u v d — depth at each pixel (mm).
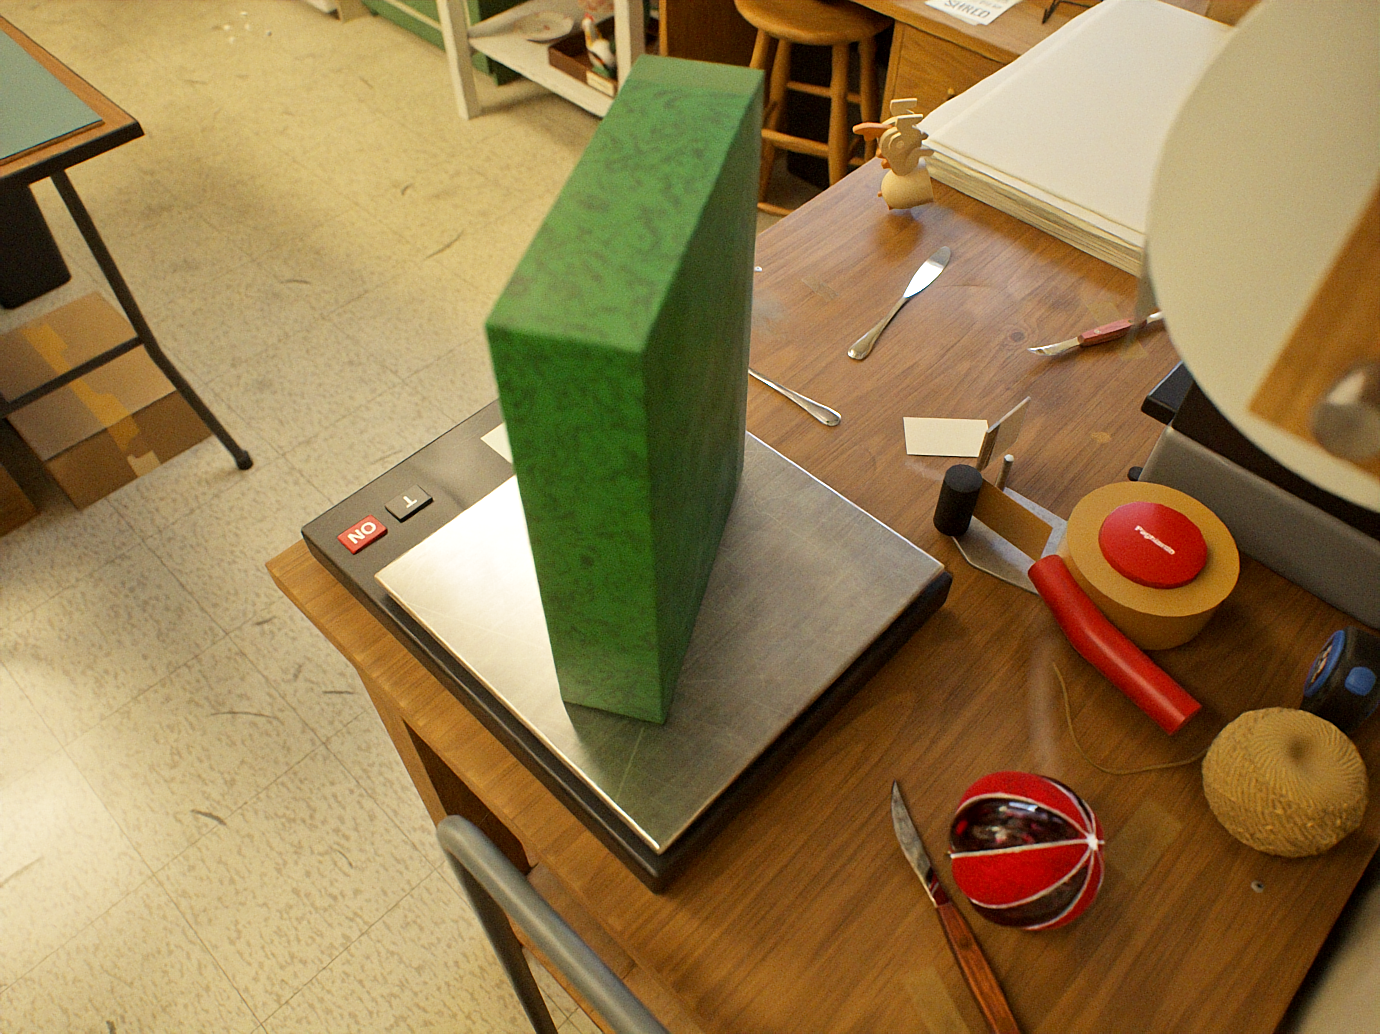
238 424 2184
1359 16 334
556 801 717
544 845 698
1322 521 768
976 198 1149
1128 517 786
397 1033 1452
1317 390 327
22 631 1867
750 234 631
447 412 2204
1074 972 647
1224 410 452
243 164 2782
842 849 696
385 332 2362
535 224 2612
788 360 992
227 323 2383
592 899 676
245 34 3224
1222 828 704
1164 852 694
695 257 490
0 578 1939
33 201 2308
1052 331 1016
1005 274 1071
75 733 1741
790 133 2650
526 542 782
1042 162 1140
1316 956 713
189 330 2369
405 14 3109
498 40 2755
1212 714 757
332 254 2540
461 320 2387
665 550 566
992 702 764
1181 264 427
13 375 2067
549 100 2978
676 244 473
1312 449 433
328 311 2408
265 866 1599
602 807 671
